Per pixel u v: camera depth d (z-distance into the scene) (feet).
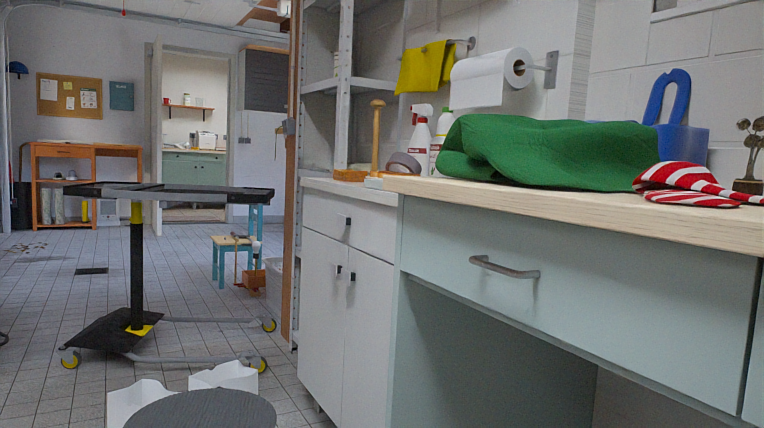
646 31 3.614
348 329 4.724
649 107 3.540
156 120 16.874
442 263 2.609
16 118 17.146
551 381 3.755
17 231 16.679
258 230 11.335
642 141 2.535
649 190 2.169
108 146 17.557
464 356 3.326
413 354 3.130
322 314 5.306
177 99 25.856
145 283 11.253
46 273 11.644
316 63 7.565
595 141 2.506
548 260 1.975
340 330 4.890
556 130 2.467
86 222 17.819
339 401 4.926
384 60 7.075
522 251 2.100
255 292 10.687
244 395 4.009
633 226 1.550
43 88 17.362
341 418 4.887
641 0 3.646
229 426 3.567
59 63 17.514
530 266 2.060
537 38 4.271
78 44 17.701
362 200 4.436
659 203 1.685
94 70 18.023
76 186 6.881
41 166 17.650
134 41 18.490
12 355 7.163
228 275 12.363
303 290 5.828
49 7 17.181
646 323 1.614
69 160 18.016
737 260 1.378
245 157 20.899
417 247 2.822
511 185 2.492
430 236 2.706
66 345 6.878
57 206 17.147
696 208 1.536
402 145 6.267
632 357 1.659
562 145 2.439
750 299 1.351
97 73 18.077
